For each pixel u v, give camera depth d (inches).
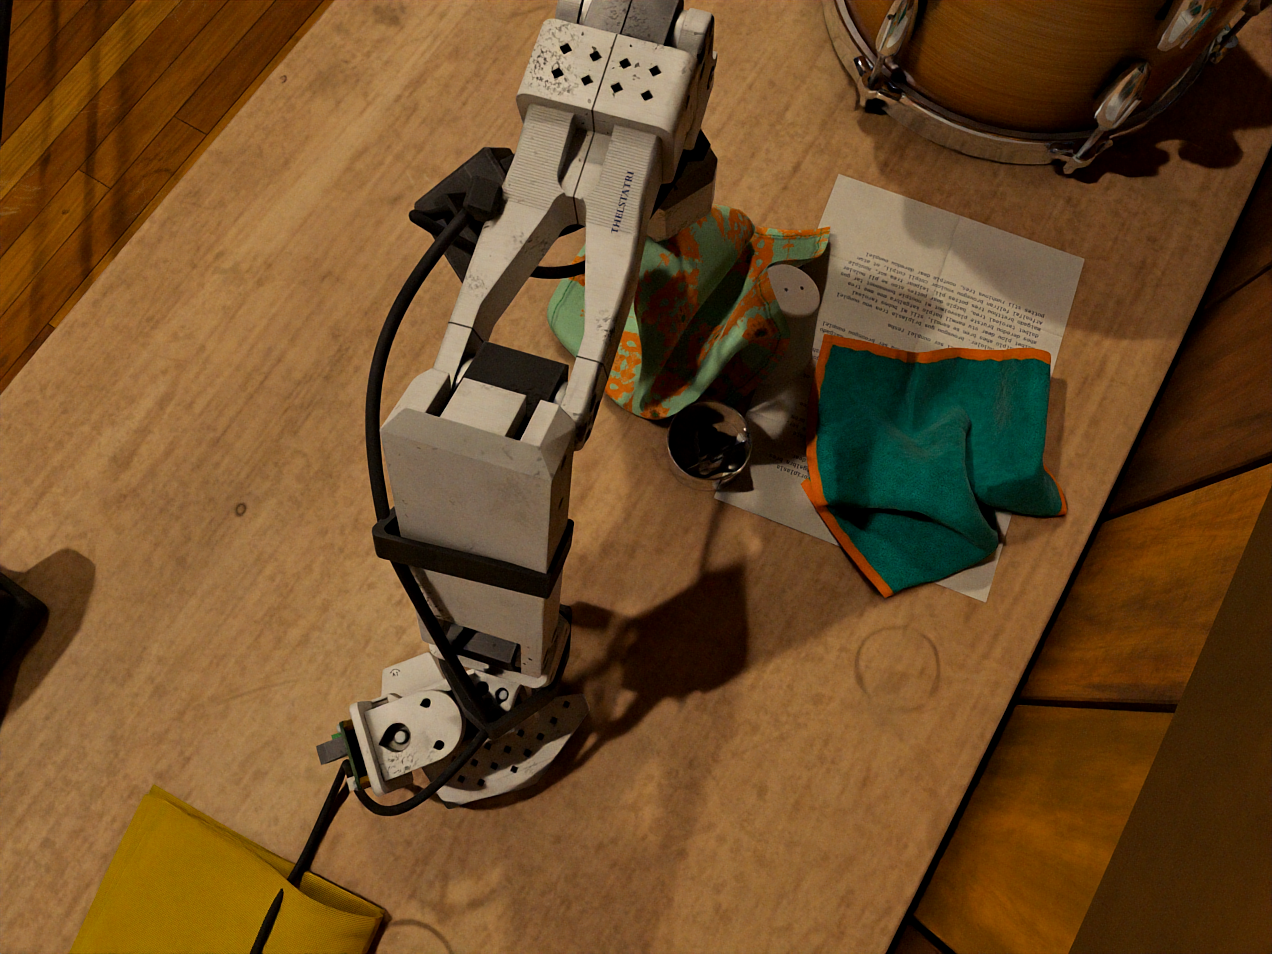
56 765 17.35
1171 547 15.57
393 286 20.09
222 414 19.30
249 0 61.70
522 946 16.45
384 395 19.39
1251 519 13.59
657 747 17.39
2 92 50.10
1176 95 20.18
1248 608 9.41
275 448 19.08
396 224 20.52
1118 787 13.06
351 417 19.26
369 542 18.52
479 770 16.68
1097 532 19.17
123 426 19.24
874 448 17.86
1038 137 19.88
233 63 60.27
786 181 20.75
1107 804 13.08
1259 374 15.99
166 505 18.76
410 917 16.59
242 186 20.83
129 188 57.69
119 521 18.67
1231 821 7.85
